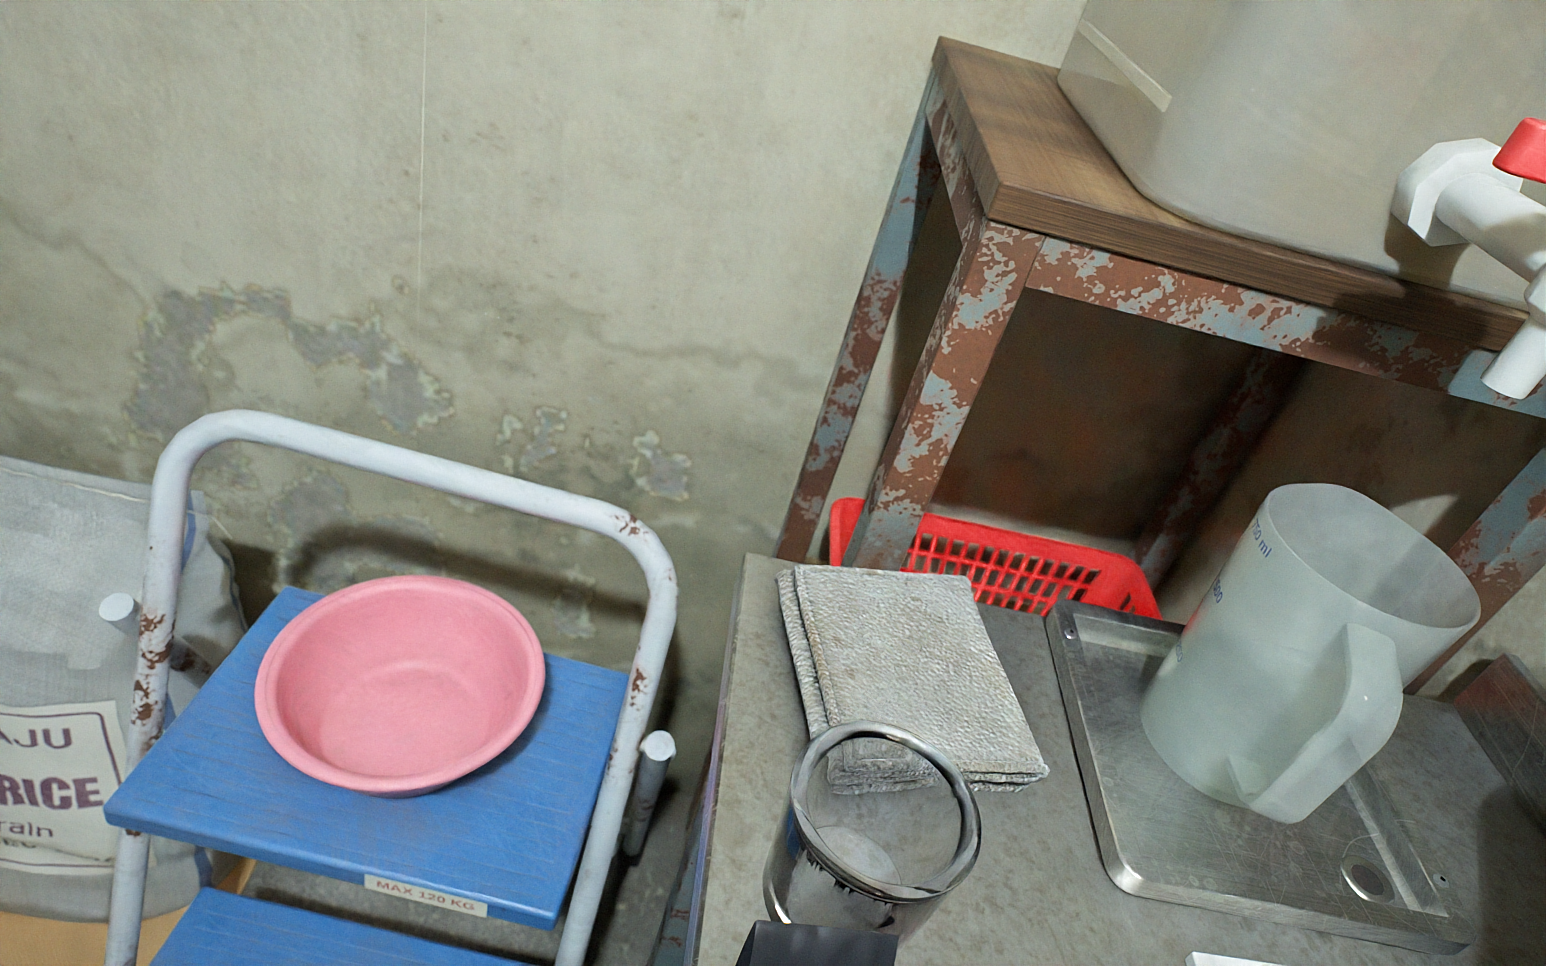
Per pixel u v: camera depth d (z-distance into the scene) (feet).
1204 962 1.297
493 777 2.461
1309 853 1.516
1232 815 1.541
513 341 2.998
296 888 3.632
